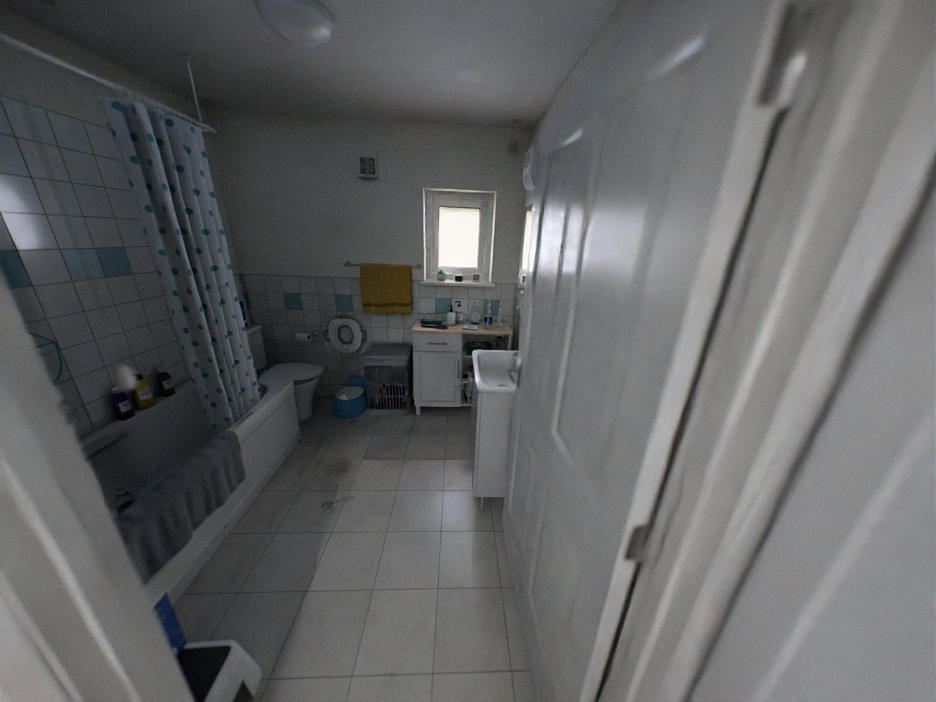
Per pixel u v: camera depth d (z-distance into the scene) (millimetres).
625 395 602
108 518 525
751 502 404
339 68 1661
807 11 341
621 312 626
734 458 423
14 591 416
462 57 1507
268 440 2026
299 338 2814
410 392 2955
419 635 1322
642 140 567
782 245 357
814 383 343
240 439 1748
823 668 335
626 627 671
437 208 2749
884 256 294
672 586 531
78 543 474
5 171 1309
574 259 849
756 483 398
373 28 1324
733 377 414
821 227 330
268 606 1401
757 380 394
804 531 347
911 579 272
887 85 283
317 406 2991
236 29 1377
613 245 659
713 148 412
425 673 1209
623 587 650
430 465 2289
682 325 460
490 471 1842
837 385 337
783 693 374
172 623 1036
